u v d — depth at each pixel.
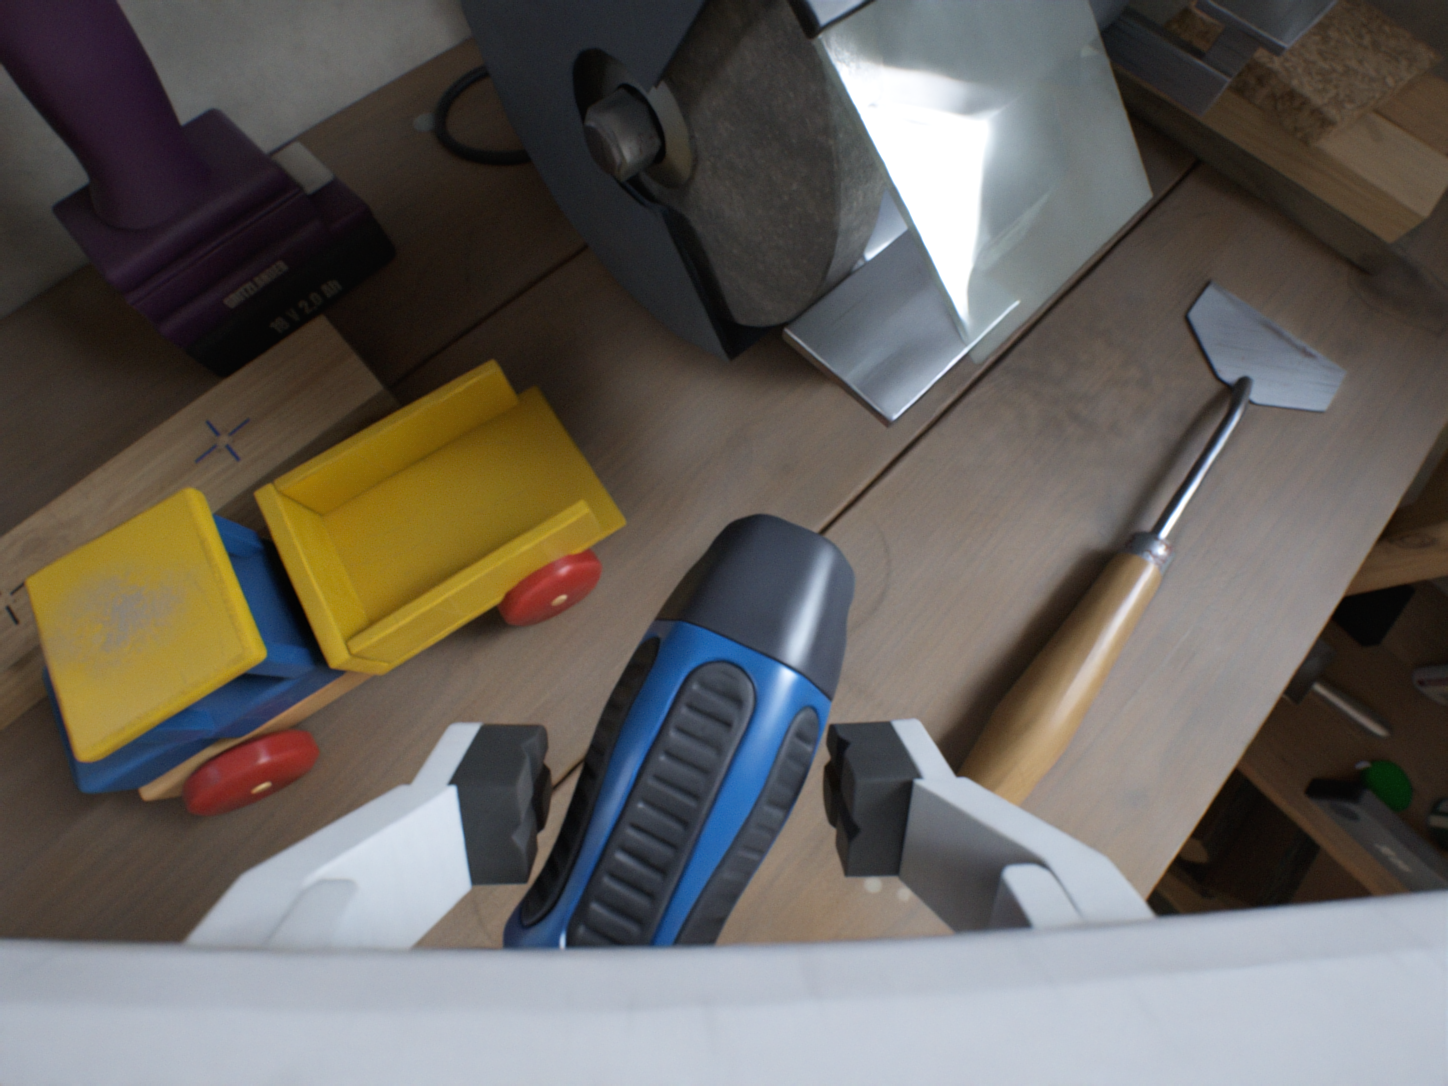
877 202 0.156
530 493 0.238
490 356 0.303
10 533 0.239
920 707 0.254
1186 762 0.248
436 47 0.377
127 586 0.168
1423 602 0.626
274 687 0.197
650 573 0.270
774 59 0.127
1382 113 0.328
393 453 0.227
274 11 0.304
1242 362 0.311
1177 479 0.291
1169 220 0.345
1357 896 0.851
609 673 0.256
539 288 0.317
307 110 0.350
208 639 0.164
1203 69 0.241
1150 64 0.254
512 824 0.080
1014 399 0.302
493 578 0.206
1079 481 0.289
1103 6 0.199
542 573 0.223
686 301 0.219
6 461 0.279
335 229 0.283
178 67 0.292
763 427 0.294
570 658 0.257
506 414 0.249
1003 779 0.221
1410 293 0.334
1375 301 0.331
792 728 0.083
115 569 0.170
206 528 0.176
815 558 0.093
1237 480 0.291
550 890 0.078
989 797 0.077
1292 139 0.322
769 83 0.132
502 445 0.244
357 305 0.312
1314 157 0.320
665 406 0.296
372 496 0.236
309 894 0.058
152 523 0.174
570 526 0.208
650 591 0.267
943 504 0.283
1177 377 0.310
